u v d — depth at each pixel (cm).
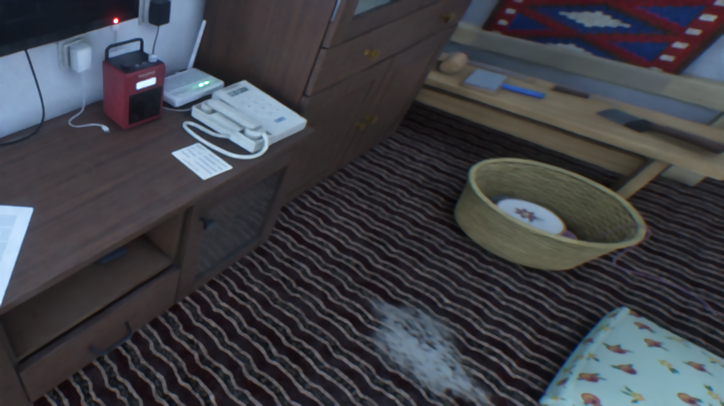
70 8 79.5
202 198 81.5
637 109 133.5
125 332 99.0
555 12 169.3
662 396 84.0
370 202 143.4
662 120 128.3
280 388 96.8
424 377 97.6
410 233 132.0
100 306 87.6
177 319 111.5
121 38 105.7
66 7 78.8
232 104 97.3
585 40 166.0
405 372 98.7
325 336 106.3
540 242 112.6
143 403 95.3
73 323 84.7
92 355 95.1
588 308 109.8
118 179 84.4
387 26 102.3
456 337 104.9
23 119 102.2
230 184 85.9
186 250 91.9
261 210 118.7
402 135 173.3
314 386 96.9
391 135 173.6
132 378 99.8
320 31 90.6
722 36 151.0
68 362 89.3
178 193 80.5
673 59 150.7
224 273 122.5
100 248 70.5
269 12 98.5
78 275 93.6
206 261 117.4
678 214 134.2
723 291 112.3
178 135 95.9
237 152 90.1
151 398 96.1
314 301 114.3
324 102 106.5
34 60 94.4
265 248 129.3
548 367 98.4
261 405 94.1
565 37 170.1
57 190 82.4
